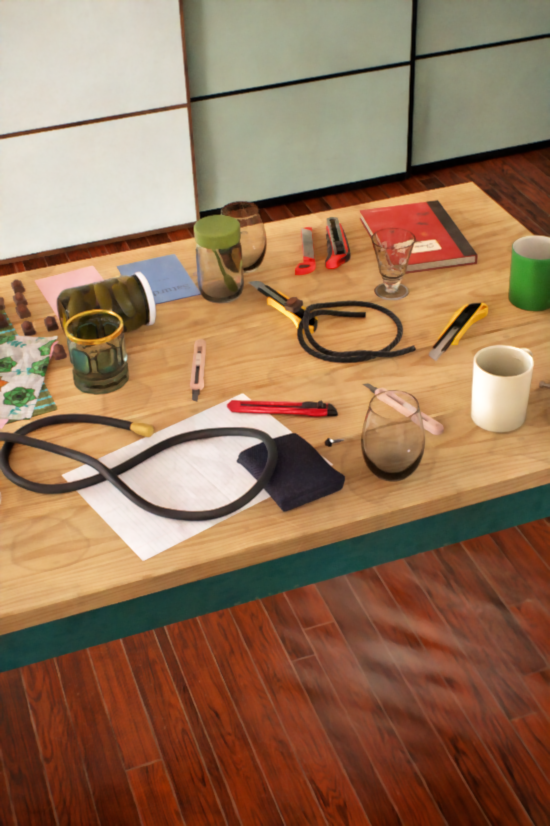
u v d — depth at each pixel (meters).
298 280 1.970
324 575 1.618
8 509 1.530
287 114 3.645
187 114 3.498
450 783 2.052
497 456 1.581
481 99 3.890
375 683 2.235
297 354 1.793
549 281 1.831
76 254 3.618
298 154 3.736
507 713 2.168
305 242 2.059
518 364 1.624
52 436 1.654
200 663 2.290
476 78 3.839
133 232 3.656
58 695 2.239
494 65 3.834
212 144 3.615
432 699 2.200
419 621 2.357
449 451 1.593
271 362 1.779
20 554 1.461
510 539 2.538
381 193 3.875
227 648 2.318
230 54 3.472
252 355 1.795
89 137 3.434
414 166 3.944
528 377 1.575
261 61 3.518
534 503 1.684
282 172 3.753
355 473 1.563
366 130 3.771
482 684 2.224
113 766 2.105
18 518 1.515
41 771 2.102
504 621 2.349
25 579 1.426
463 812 2.005
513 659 2.270
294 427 1.648
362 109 3.724
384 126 3.786
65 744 2.148
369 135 3.785
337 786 2.055
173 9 3.307
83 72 3.320
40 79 3.290
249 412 1.672
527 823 1.983
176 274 1.998
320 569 1.608
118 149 3.485
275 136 3.673
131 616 1.535
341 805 2.024
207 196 3.709
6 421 1.678
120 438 1.642
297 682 2.244
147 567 1.435
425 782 2.055
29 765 2.113
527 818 1.991
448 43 3.732
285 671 2.266
